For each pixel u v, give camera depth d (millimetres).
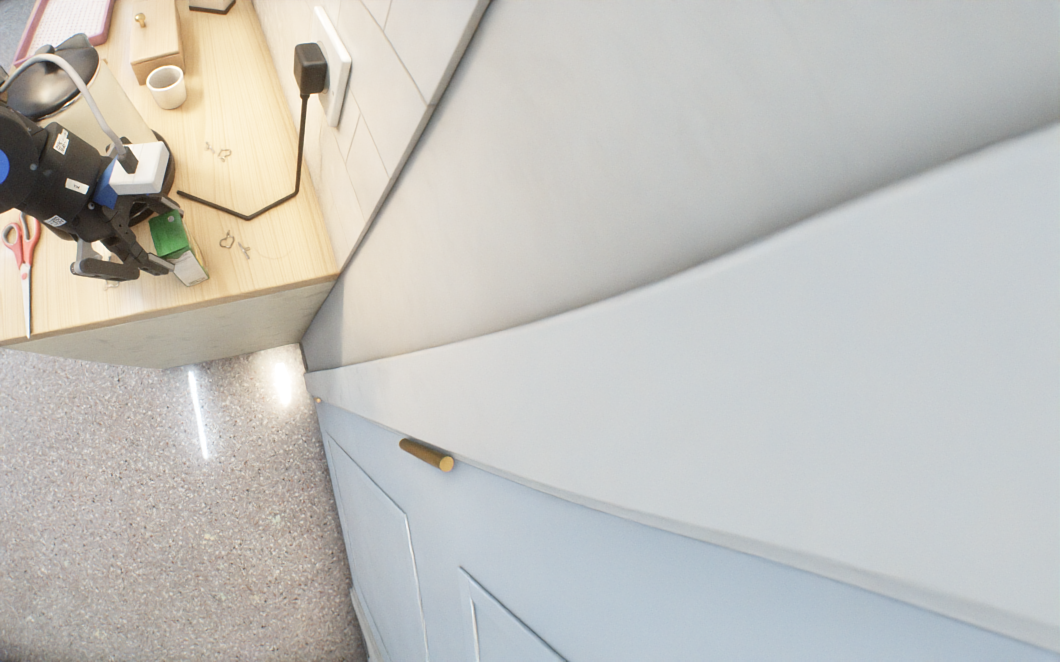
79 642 907
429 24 137
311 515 1116
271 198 485
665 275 63
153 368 1201
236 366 1295
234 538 1092
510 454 131
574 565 95
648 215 66
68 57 294
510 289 141
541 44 88
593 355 83
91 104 180
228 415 1239
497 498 166
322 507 1124
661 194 61
